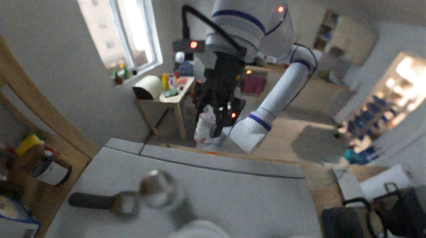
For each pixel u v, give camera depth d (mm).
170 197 78
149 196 71
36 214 121
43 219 120
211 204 138
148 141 1685
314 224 102
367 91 1120
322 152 1420
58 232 86
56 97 468
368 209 143
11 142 240
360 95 1276
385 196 98
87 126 729
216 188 154
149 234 110
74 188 140
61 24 351
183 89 1382
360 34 813
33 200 140
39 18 223
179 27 1824
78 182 148
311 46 1336
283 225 110
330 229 210
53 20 298
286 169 170
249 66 1734
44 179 147
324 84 1547
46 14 246
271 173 167
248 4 95
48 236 76
